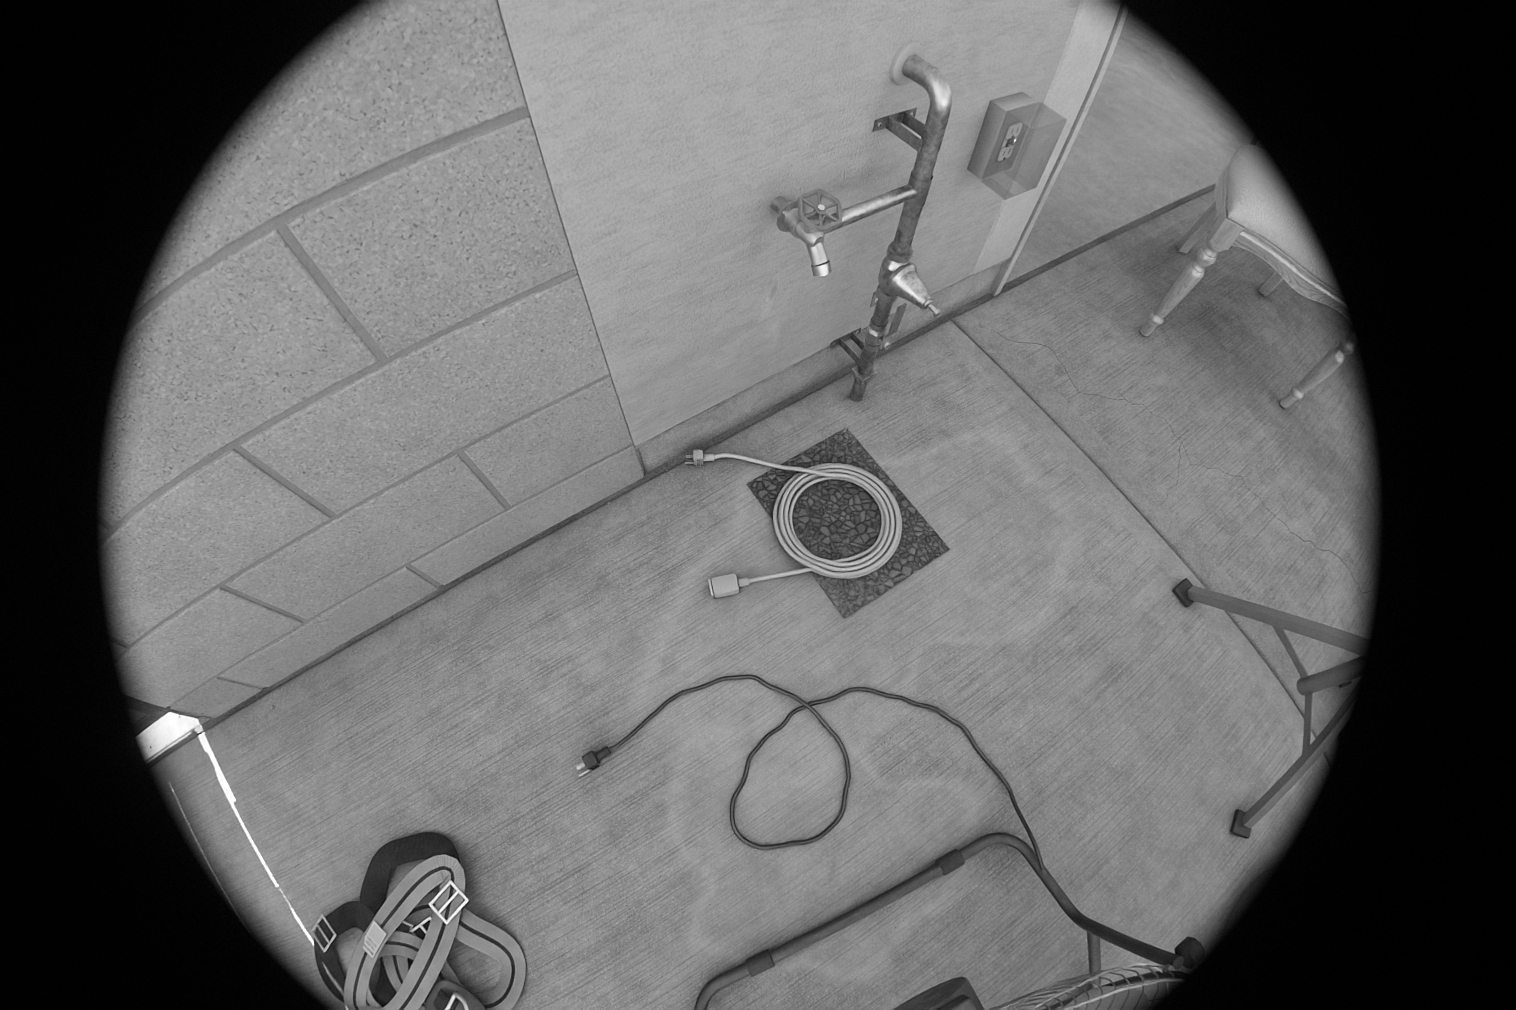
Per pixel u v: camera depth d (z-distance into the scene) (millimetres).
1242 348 1321
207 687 863
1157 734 934
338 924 784
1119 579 1059
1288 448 1191
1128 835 865
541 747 938
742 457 1160
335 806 888
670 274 761
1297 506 1125
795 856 868
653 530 1107
